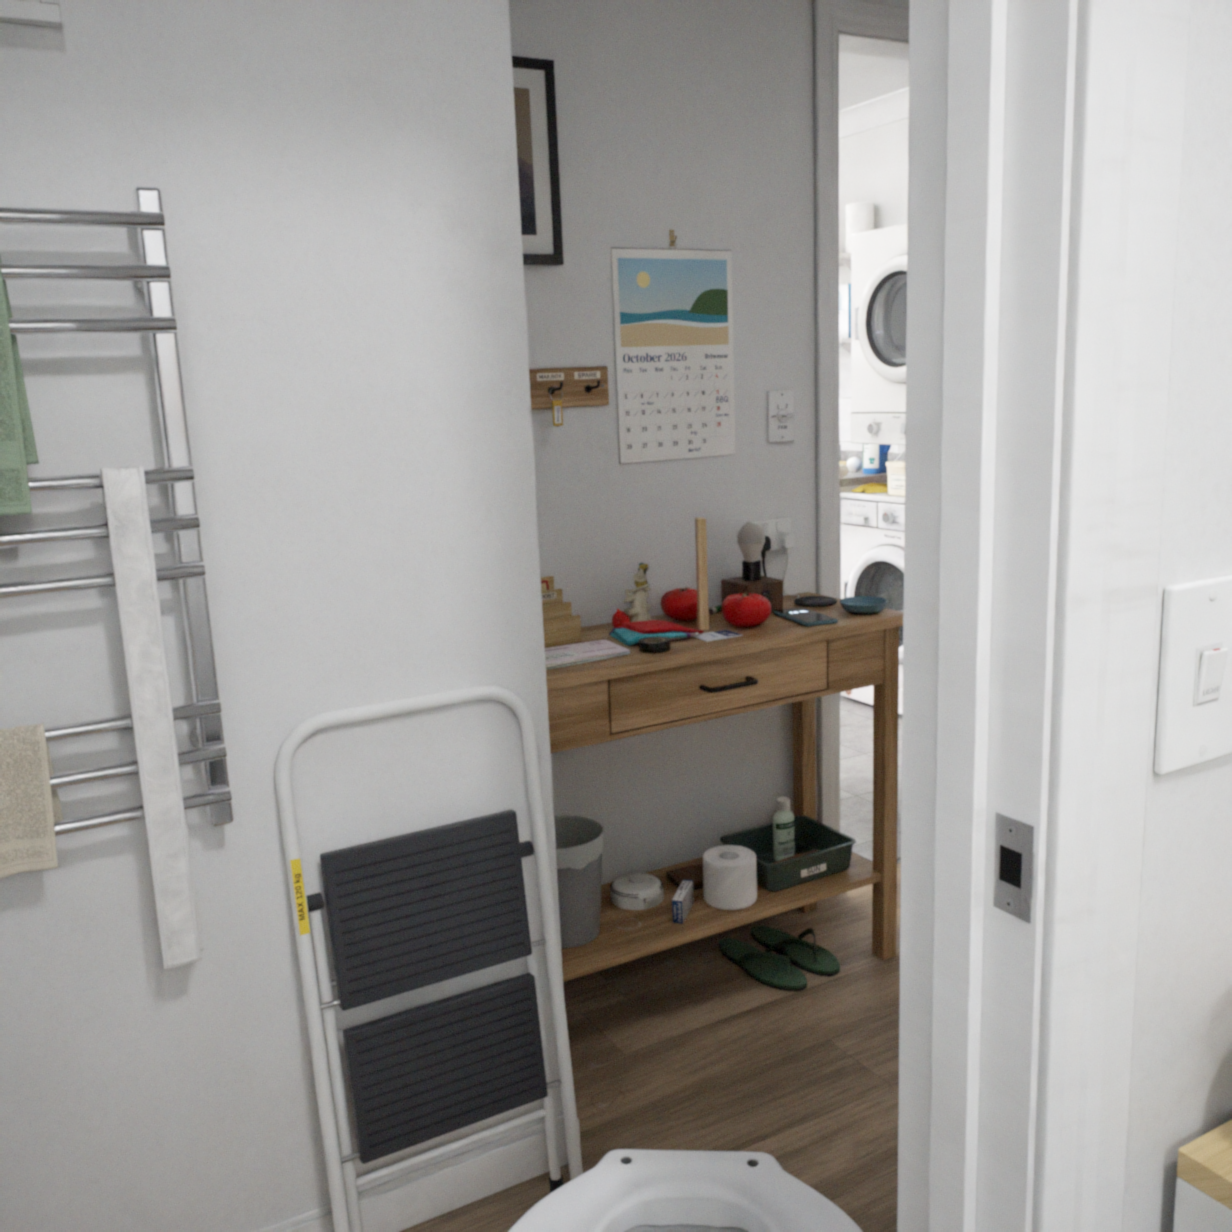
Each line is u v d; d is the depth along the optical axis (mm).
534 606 1781
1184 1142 777
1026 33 587
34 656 1448
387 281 1590
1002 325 625
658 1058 2266
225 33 1442
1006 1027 694
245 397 1523
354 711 1646
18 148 1353
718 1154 1415
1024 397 619
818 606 2565
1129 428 608
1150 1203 768
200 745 1502
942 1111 739
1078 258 584
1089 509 610
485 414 1692
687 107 2399
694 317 2481
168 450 1415
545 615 2314
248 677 1583
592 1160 1976
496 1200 1889
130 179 1416
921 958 753
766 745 2775
